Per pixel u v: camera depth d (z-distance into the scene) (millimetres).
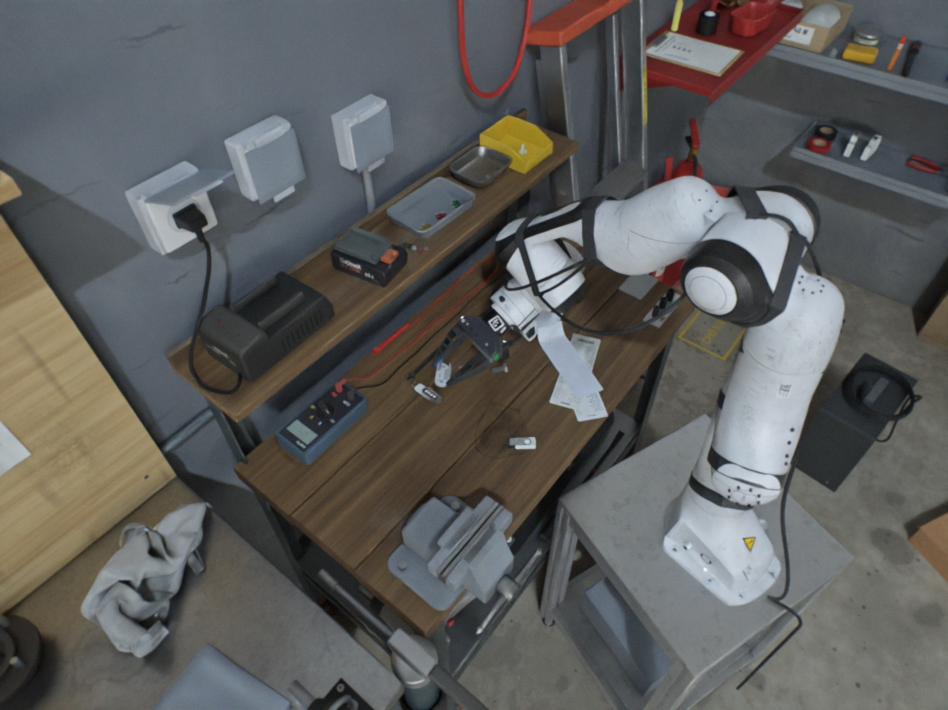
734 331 2532
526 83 1528
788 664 1741
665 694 1273
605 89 1863
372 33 1093
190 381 1020
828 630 1797
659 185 893
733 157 2697
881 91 2229
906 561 1924
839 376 2381
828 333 820
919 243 2443
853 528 1993
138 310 984
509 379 1361
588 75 1746
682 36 1898
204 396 1111
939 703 1680
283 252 1163
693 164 2362
